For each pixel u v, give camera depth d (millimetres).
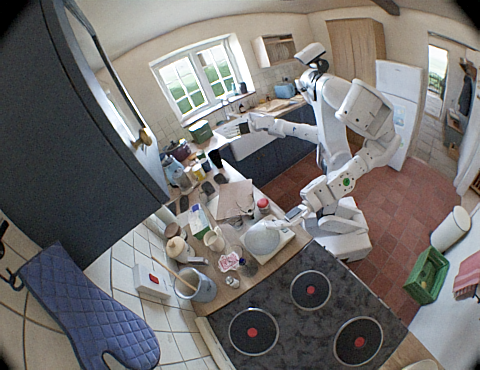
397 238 1134
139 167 213
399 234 1146
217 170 1218
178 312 471
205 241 710
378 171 1731
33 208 117
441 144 1438
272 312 501
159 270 571
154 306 386
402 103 1021
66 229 173
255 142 1652
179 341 348
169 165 1139
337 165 630
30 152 90
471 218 423
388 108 291
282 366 345
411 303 689
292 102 1692
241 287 604
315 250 610
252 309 527
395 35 695
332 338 360
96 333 119
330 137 590
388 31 731
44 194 128
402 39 656
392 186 1510
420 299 617
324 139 618
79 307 124
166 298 459
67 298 113
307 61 385
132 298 327
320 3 908
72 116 118
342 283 480
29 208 111
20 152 75
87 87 113
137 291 368
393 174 1601
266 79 1900
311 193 530
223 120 1964
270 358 378
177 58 1431
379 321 322
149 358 165
